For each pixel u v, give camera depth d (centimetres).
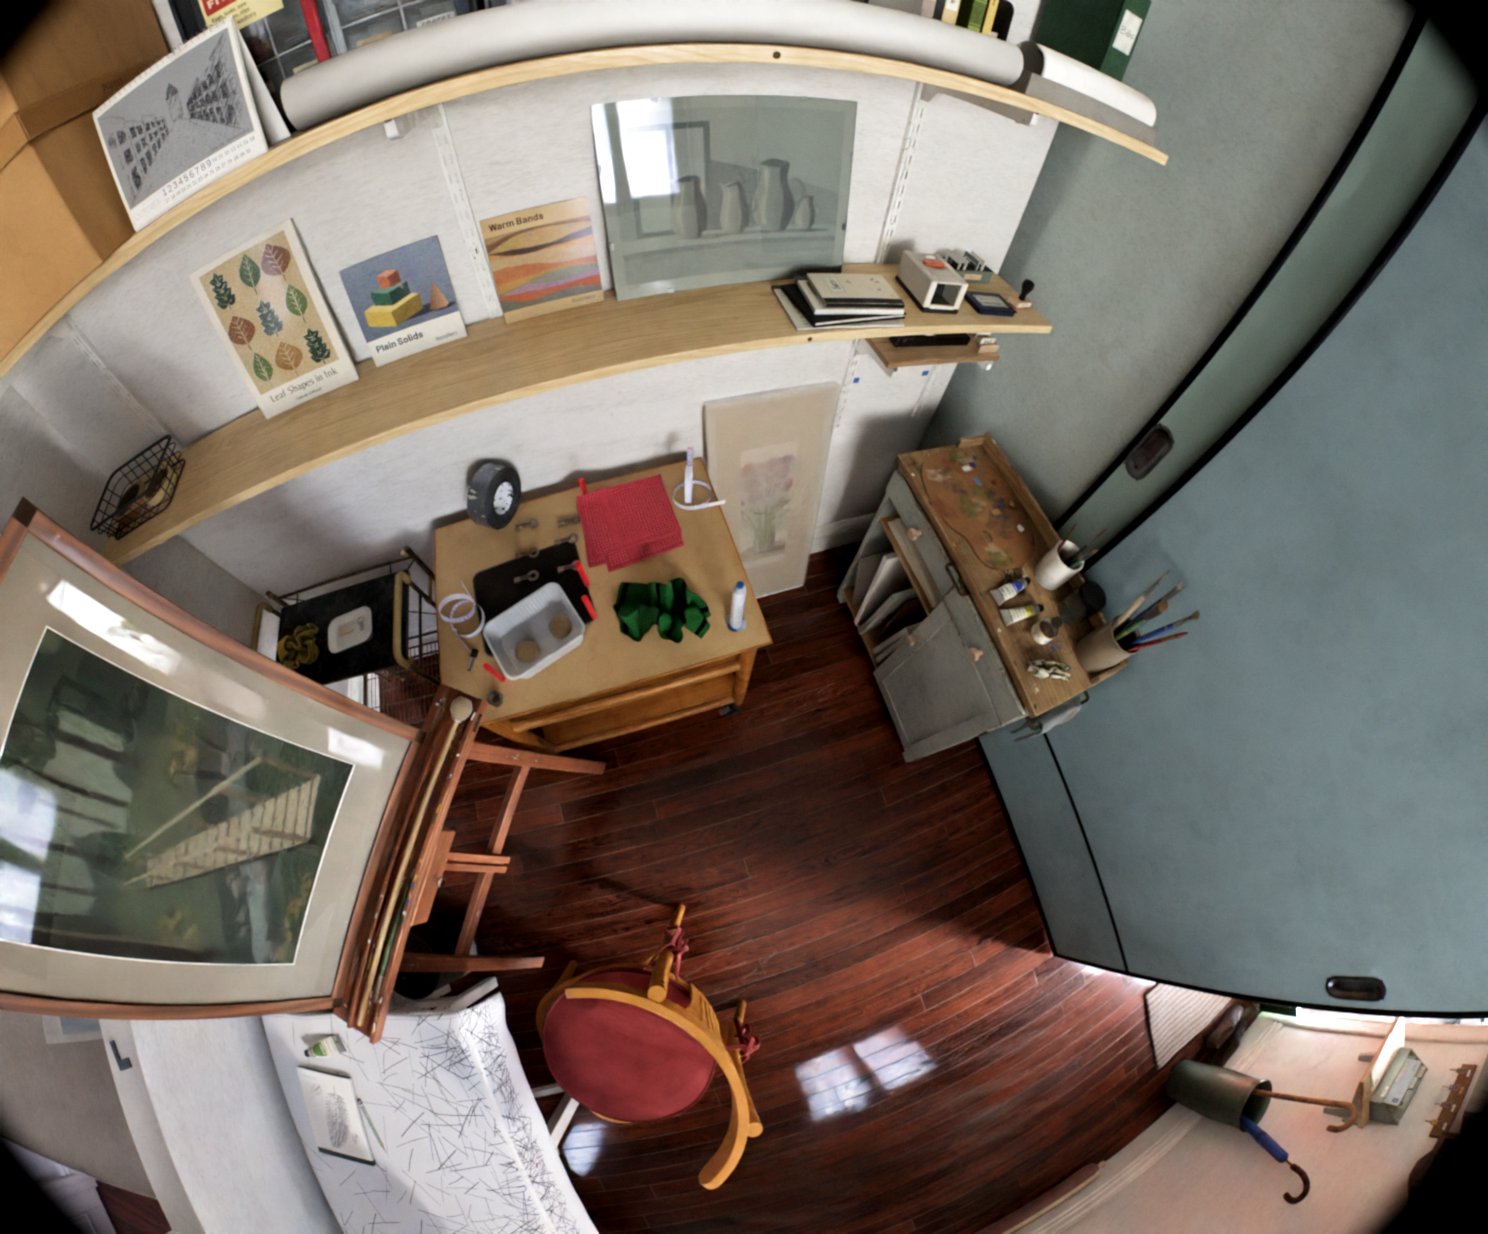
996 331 80.9
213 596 88.3
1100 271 73.9
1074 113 37.2
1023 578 99.8
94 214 13.9
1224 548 63.3
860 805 154.6
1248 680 61.5
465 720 83.0
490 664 96.1
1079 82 33.6
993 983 125.8
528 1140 55.2
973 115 58.6
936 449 118.5
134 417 50.5
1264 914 53.9
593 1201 86.4
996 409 121.7
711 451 122.4
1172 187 49.7
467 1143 49.6
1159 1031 107.6
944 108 57.3
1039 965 127.4
